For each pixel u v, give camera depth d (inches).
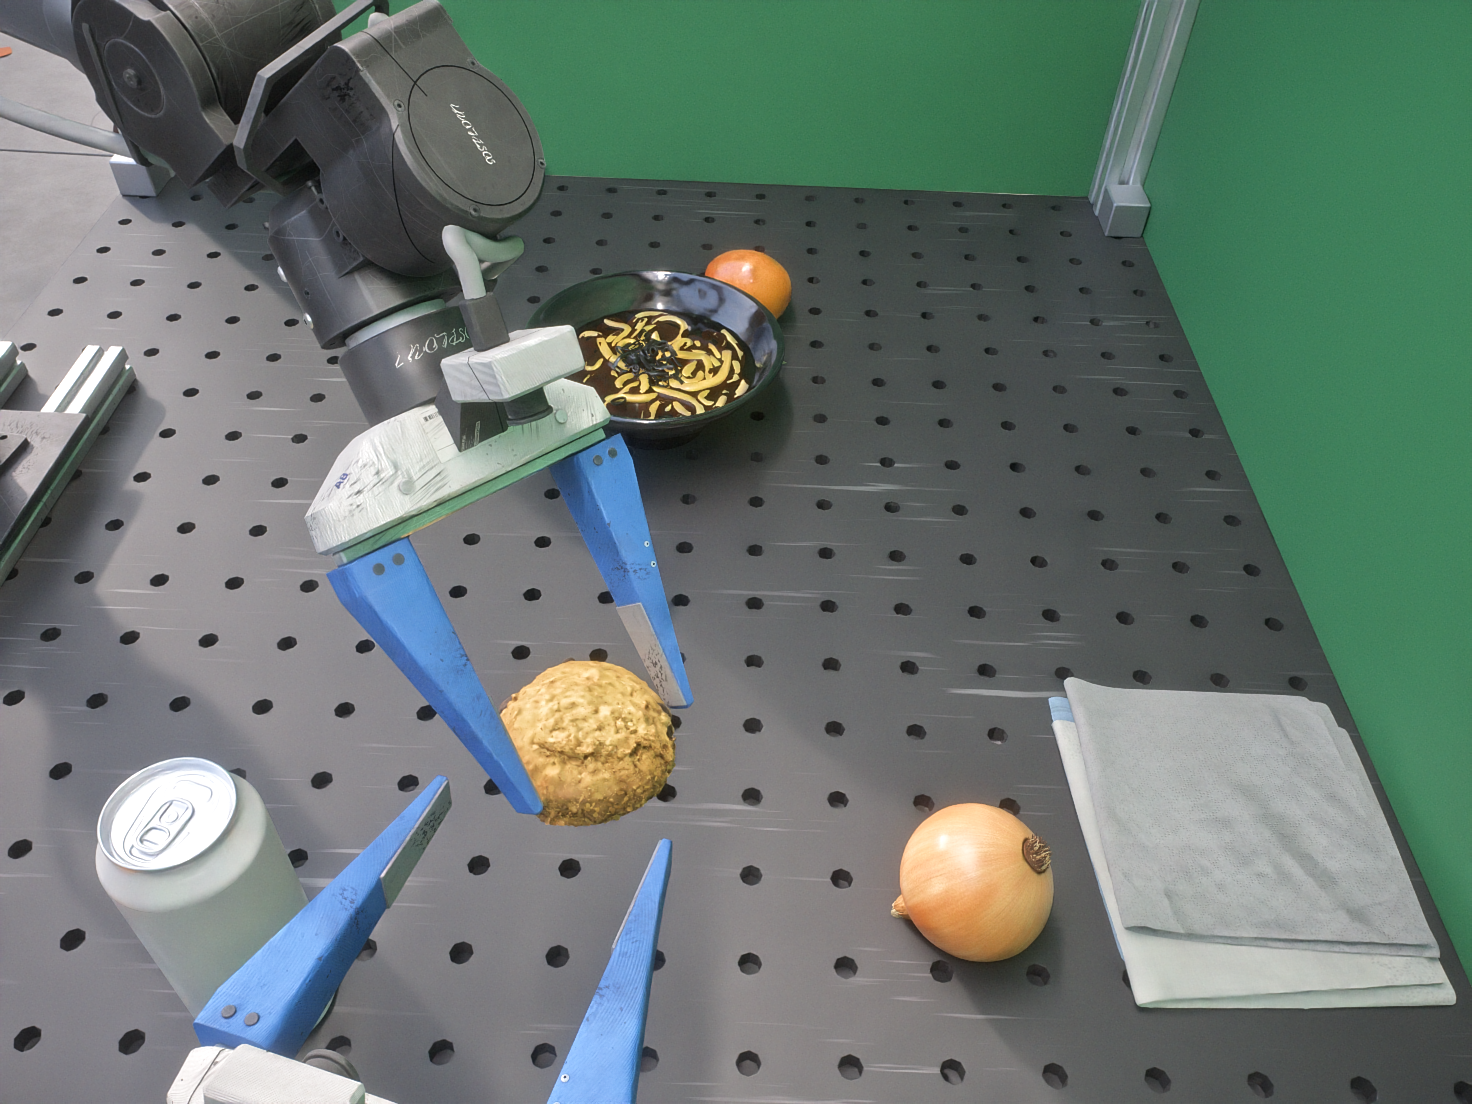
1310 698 29.55
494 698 28.75
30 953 23.86
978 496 34.57
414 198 14.86
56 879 25.02
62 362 37.76
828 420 36.89
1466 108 25.61
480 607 30.86
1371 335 28.97
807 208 46.35
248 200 45.66
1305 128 32.81
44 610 30.33
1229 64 38.11
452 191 14.85
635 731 18.91
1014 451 36.09
